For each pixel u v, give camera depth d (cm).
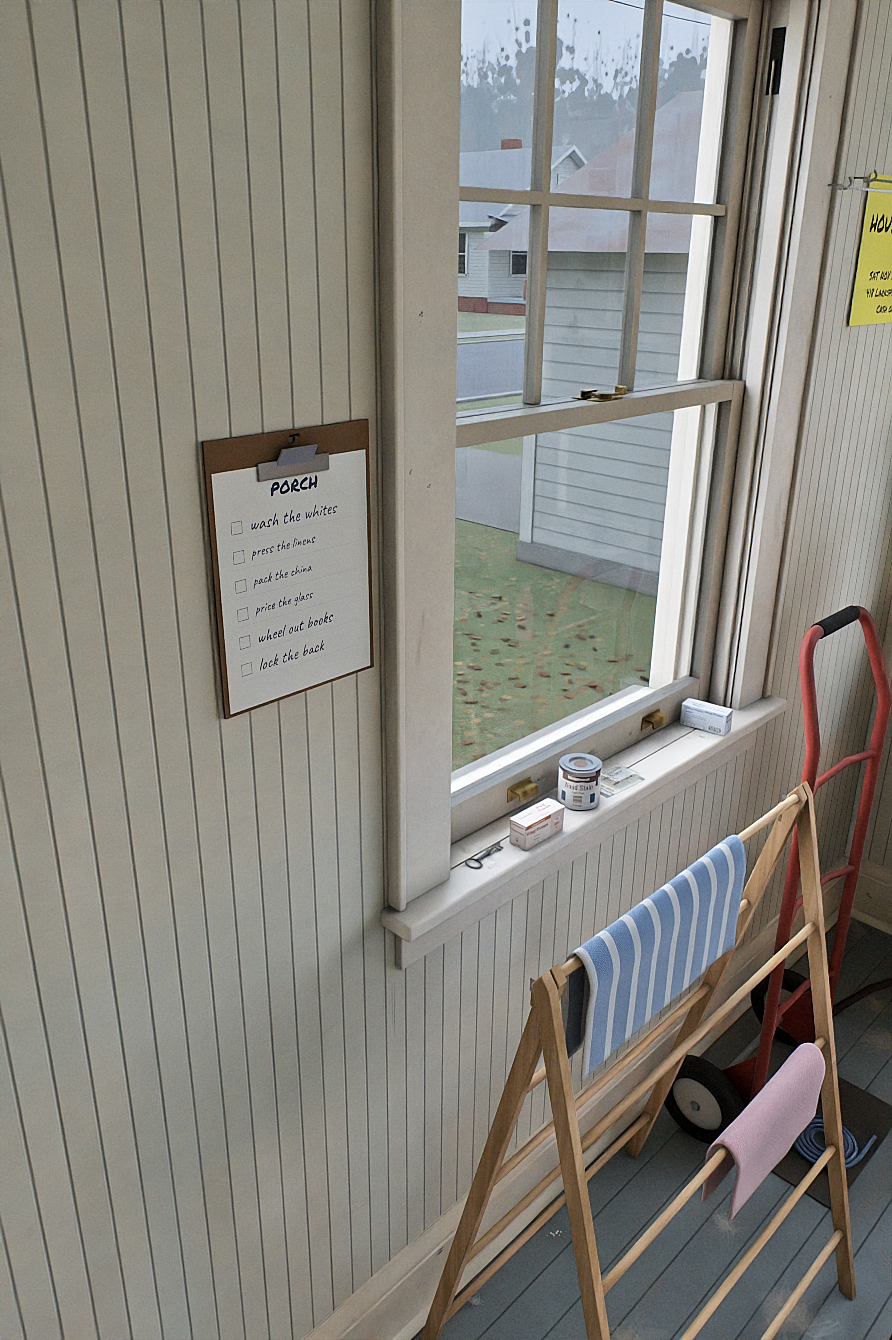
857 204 196.1
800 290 185.3
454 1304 174.3
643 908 138.1
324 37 104.1
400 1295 179.1
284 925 135.3
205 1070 131.9
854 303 205.0
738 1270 161.7
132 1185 128.1
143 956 119.4
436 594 136.4
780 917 199.7
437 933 158.1
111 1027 118.9
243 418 109.4
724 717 201.8
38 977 109.8
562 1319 186.8
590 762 176.7
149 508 104.2
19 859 104.3
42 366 92.5
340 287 113.9
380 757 140.0
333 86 106.4
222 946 128.2
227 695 116.9
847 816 290.8
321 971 143.2
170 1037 126.0
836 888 294.9
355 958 147.9
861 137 190.1
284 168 104.8
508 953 178.0
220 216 101.1
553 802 168.9
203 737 117.1
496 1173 146.4
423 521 130.9
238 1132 139.8
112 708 107.4
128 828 113.0
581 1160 129.6
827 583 235.2
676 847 215.3
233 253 103.3
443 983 166.0
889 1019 261.2
